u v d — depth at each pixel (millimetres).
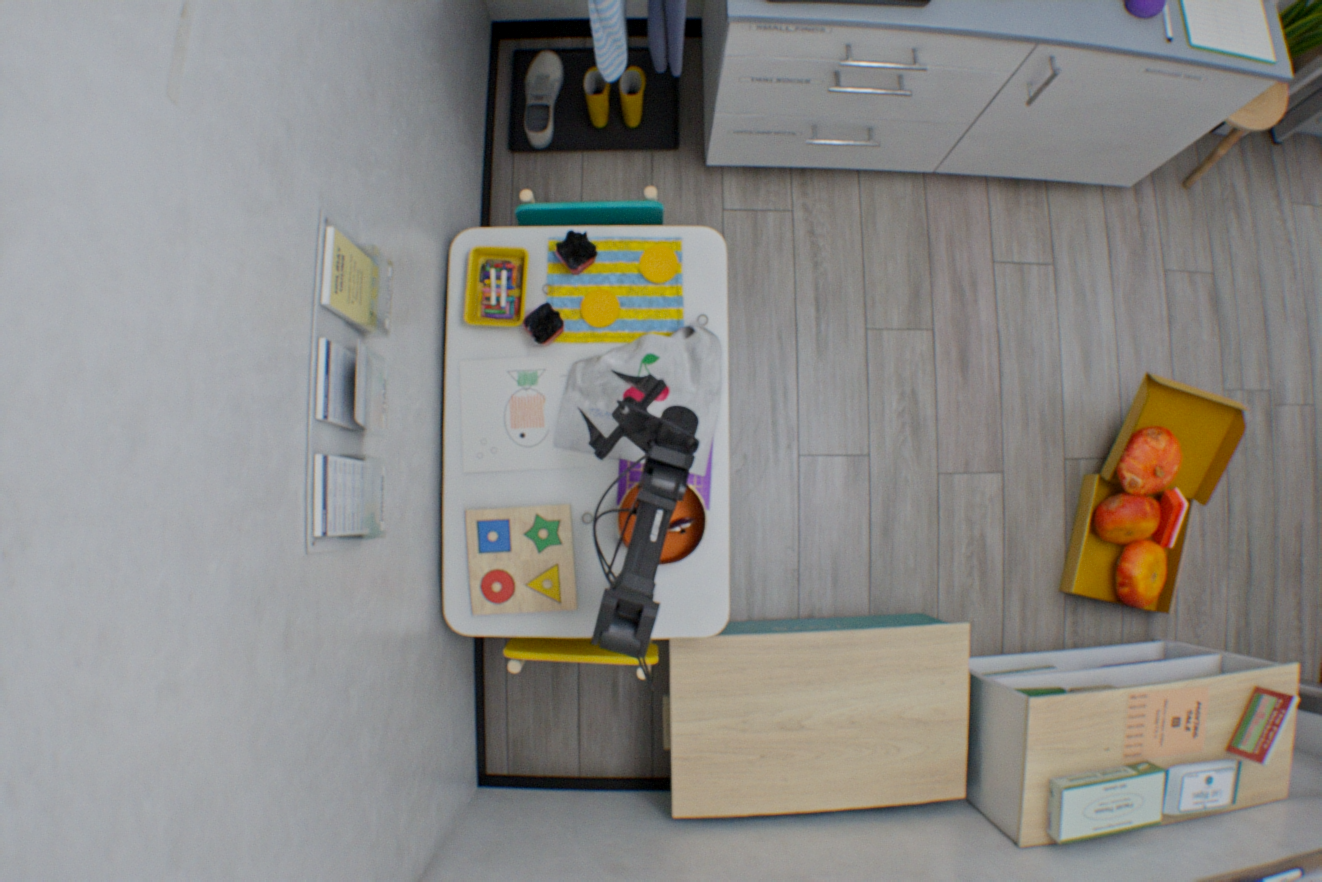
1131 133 1998
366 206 1368
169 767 721
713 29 2001
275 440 1024
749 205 2457
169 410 767
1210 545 2362
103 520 649
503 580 1827
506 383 1882
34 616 546
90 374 634
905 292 2434
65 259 592
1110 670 1976
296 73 1042
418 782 1625
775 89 1902
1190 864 1418
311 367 1139
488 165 2433
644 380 1650
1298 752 1965
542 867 1669
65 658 580
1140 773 1588
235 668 886
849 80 1844
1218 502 2375
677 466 1585
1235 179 2477
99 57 610
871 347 2418
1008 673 2222
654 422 1631
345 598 1268
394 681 1505
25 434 547
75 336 611
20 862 483
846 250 2445
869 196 2461
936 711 1942
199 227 817
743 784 1926
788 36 1665
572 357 1888
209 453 850
